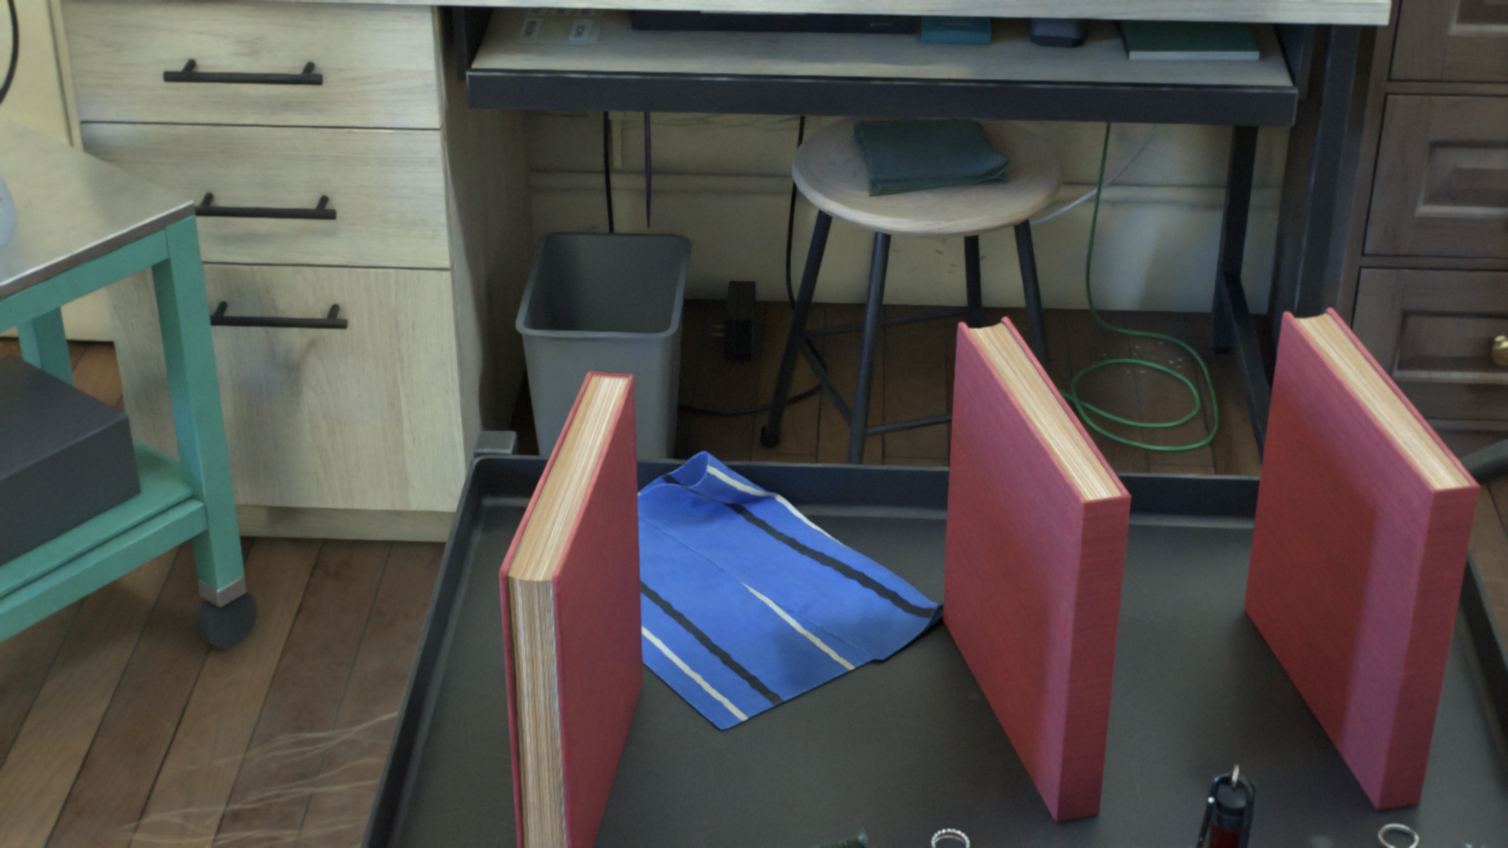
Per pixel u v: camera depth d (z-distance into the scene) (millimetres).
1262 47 2625
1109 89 2515
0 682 2678
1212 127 3284
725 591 1476
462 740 1354
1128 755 1345
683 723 1368
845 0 2473
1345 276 2875
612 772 1316
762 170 3352
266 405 2780
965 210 2685
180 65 2560
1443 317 2906
